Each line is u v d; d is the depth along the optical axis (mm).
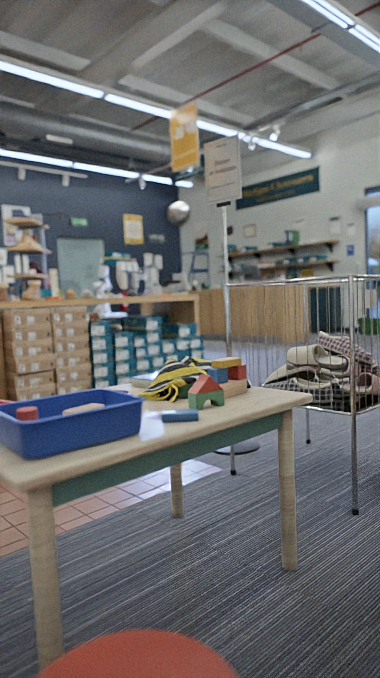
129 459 922
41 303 3896
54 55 6604
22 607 1178
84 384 4005
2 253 9155
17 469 772
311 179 9235
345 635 1029
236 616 1107
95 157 8976
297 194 9499
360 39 5260
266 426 1206
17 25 6070
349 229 8747
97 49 6669
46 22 6032
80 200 10246
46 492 792
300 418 2855
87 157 8953
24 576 1314
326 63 7389
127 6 5831
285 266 9620
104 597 1203
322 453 2210
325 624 1066
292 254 9608
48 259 9792
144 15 5930
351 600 1145
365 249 8575
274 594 1182
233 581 1245
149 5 5745
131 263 4912
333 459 2123
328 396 1711
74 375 3922
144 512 1678
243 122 9264
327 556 1342
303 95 8674
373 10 6141
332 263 9058
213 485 1892
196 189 11561
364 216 8533
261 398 1224
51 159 8648
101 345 4068
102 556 1399
